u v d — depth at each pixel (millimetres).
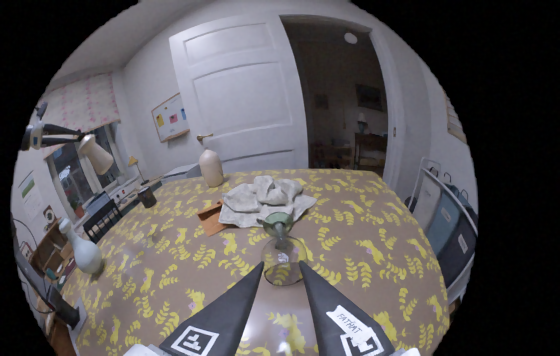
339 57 1033
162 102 1077
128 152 1381
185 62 597
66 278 322
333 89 1527
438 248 282
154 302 250
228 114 877
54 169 482
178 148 1400
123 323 192
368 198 390
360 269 219
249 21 362
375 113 1418
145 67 777
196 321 63
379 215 313
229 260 327
